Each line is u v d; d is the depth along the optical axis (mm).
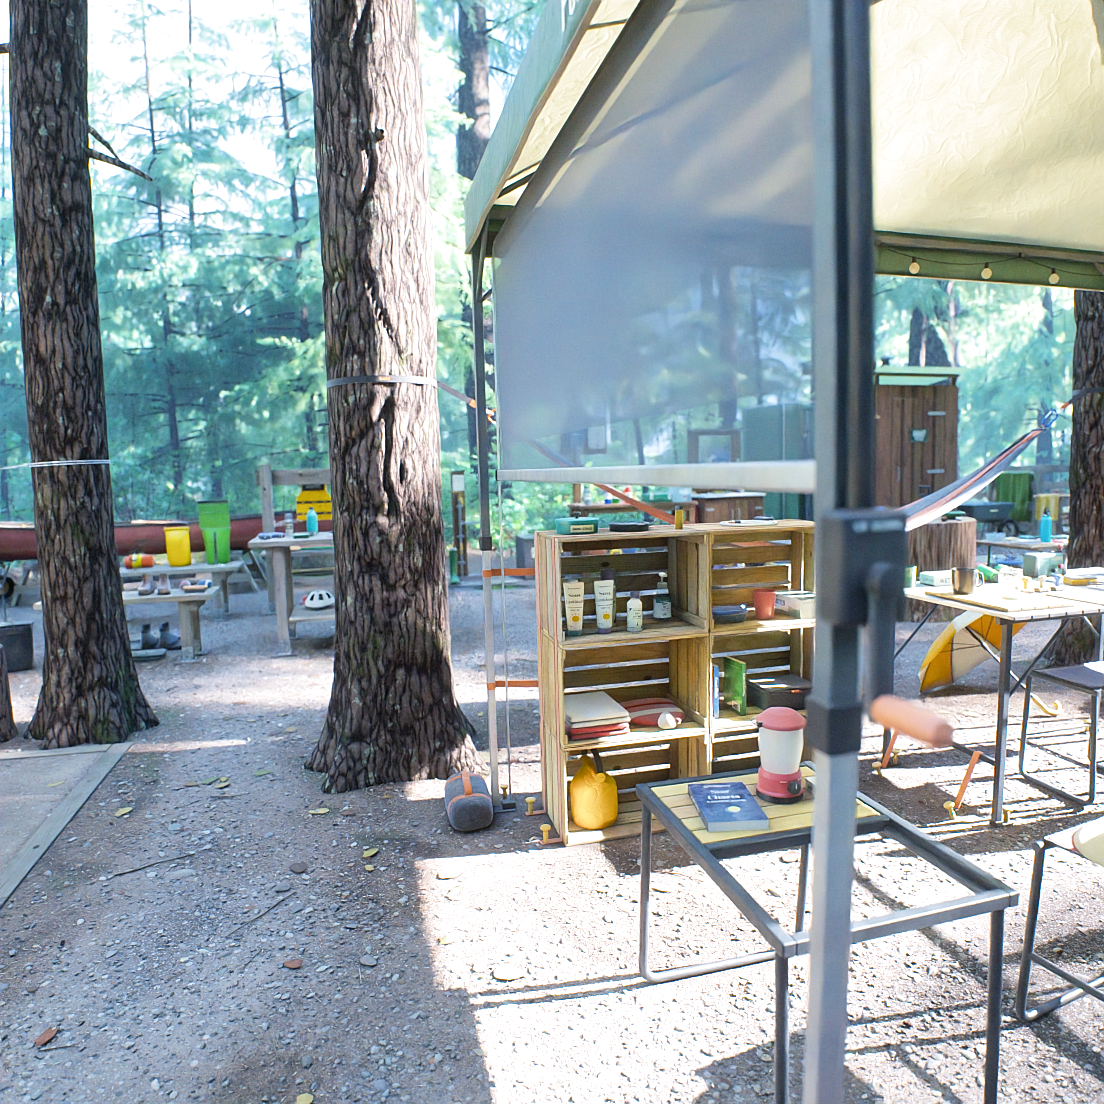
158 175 11954
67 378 3366
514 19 13281
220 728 3685
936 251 3011
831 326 665
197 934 1996
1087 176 2784
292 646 5460
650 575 2758
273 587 6773
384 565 2950
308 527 5508
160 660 5099
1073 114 2502
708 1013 1657
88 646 3487
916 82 2301
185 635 5031
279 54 11342
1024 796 2670
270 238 12114
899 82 2296
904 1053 1509
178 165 12580
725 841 1424
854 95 621
